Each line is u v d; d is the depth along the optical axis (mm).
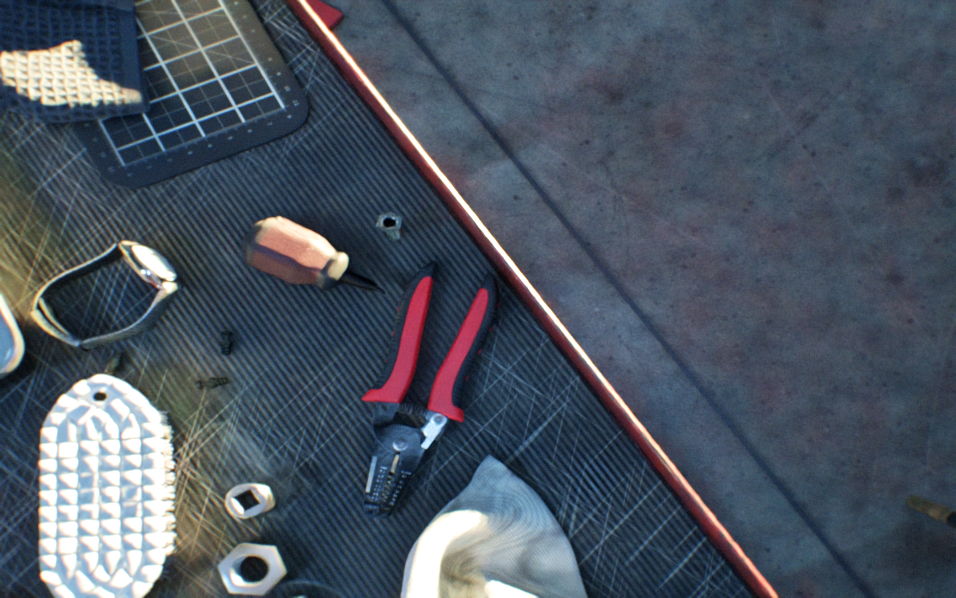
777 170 1579
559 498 628
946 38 1626
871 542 1457
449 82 1613
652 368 1513
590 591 616
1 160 677
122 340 651
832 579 1446
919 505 1420
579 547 622
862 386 1506
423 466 633
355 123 682
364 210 669
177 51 691
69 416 608
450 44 1627
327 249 634
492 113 1601
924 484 1474
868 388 1505
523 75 1615
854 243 1553
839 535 1459
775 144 1588
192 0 699
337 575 619
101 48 680
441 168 1582
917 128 1593
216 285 658
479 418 639
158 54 690
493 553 616
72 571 588
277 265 631
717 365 1513
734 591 616
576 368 648
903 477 1477
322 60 692
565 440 636
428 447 629
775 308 1532
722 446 1487
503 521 610
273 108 681
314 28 676
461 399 632
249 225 667
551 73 1616
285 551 622
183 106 682
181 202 671
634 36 1629
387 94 1609
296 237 629
